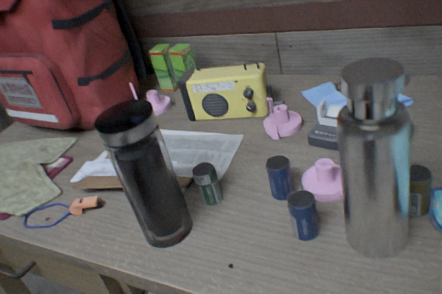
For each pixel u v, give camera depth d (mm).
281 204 609
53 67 820
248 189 653
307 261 516
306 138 732
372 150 412
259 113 818
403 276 470
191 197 667
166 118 909
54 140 930
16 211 718
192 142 795
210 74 823
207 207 639
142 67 993
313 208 518
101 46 866
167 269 555
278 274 509
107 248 613
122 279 586
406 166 433
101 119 508
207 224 608
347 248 518
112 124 490
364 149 415
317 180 612
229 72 811
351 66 419
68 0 786
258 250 547
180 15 999
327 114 737
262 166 693
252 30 936
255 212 607
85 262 610
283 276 505
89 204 680
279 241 552
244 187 659
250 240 565
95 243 628
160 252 583
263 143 748
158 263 567
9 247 756
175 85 1013
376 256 494
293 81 921
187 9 984
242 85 791
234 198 643
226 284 514
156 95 933
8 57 855
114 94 905
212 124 844
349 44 860
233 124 826
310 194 526
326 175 593
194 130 840
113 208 688
